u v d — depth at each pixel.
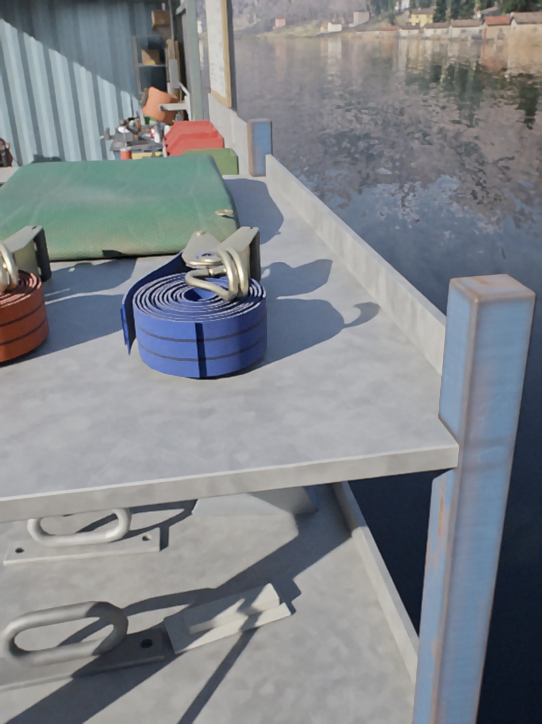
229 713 0.655
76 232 0.830
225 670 0.700
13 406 0.505
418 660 0.569
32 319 0.578
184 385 0.528
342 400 0.499
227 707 0.661
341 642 0.728
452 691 0.538
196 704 0.665
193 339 0.508
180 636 0.734
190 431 0.466
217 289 0.549
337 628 0.745
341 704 0.660
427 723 0.561
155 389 0.523
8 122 8.993
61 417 0.488
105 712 0.660
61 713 0.660
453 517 0.465
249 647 0.725
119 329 0.634
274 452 0.440
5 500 0.404
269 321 0.641
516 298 0.402
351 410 0.486
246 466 0.426
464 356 0.420
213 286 0.553
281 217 1.006
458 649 0.519
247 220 0.995
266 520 0.914
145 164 1.086
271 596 0.763
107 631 0.750
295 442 0.450
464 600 0.499
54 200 0.904
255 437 0.457
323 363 0.556
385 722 0.642
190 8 4.305
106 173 1.058
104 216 0.855
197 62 4.440
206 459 0.435
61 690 0.683
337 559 0.843
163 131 6.866
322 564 0.835
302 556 0.849
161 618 0.765
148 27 8.801
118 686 0.686
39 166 1.094
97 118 9.152
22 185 1.007
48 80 8.870
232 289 0.516
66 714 0.659
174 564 0.843
